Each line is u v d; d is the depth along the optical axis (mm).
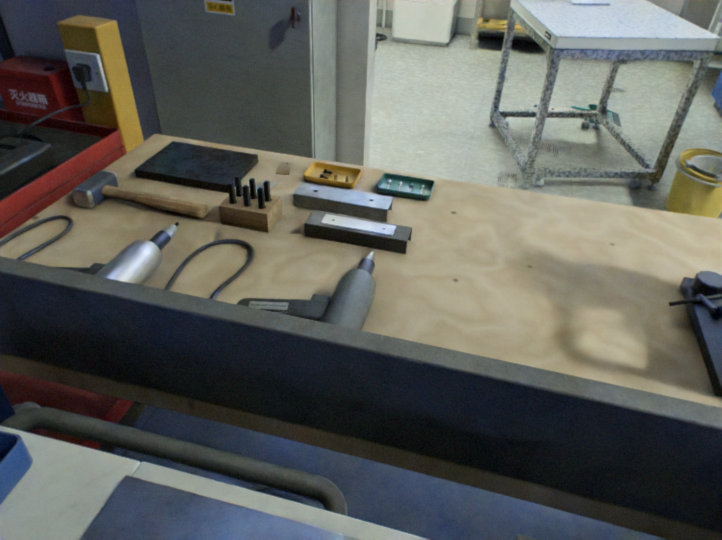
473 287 967
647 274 1017
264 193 1087
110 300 676
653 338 881
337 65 2450
